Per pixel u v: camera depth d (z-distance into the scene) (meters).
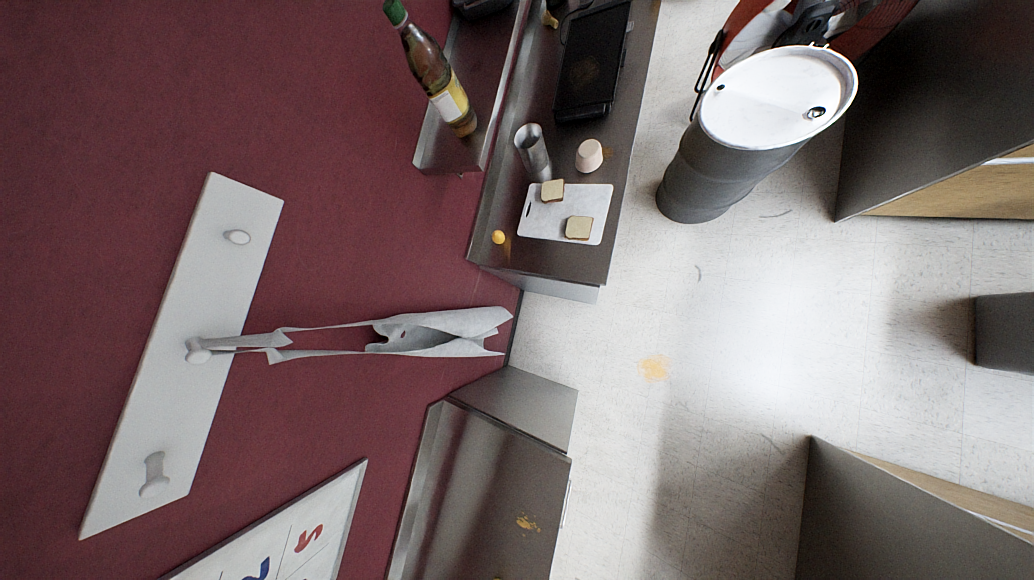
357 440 0.681
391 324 0.678
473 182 0.987
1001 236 1.043
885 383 1.103
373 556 0.836
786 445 1.197
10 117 0.231
